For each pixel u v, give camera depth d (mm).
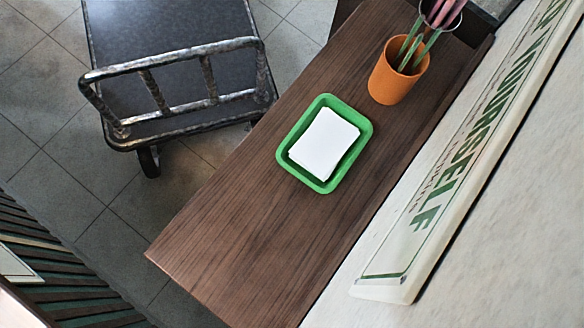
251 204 784
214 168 1767
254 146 819
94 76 1100
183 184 1733
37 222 1500
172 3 1651
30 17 1887
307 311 673
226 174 797
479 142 350
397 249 358
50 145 1723
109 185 1700
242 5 1682
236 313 725
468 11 1007
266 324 725
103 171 1715
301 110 853
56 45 1859
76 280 1225
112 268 1607
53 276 1128
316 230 783
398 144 853
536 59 359
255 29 1659
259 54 1253
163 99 1340
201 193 781
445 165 414
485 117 395
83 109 1784
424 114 880
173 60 1143
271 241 768
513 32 702
